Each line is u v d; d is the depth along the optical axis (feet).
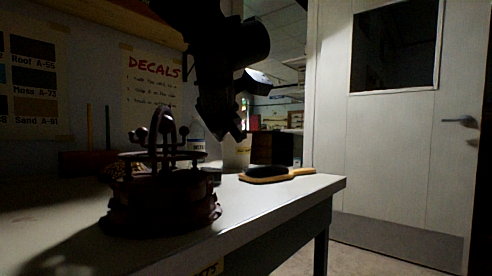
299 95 7.285
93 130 2.158
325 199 1.740
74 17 1.997
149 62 2.527
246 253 1.021
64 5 1.815
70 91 2.006
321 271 1.980
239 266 0.988
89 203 1.119
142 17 1.985
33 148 1.843
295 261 5.006
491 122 12.095
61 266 0.598
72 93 2.018
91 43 2.105
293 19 14.853
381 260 5.106
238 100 3.606
